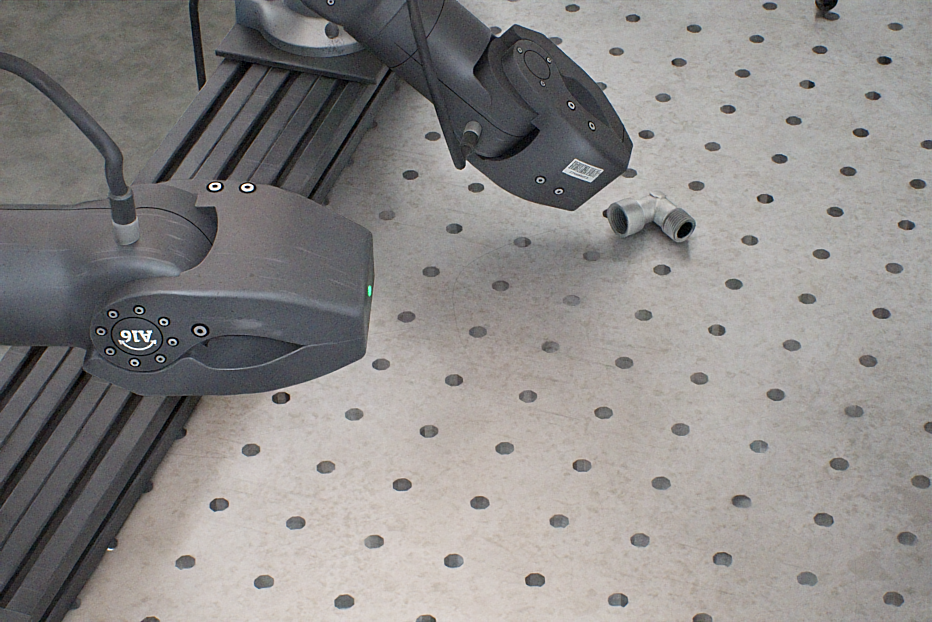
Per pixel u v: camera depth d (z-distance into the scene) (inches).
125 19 129.19
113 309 36.19
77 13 129.76
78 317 36.96
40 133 120.30
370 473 52.60
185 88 123.53
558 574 49.98
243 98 62.22
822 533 50.88
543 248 59.26
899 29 67.81
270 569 50.21
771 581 49.74
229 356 37.27
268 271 36.42
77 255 36.51
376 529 51.16
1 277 36.61
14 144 119.52
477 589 49.65
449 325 56.82
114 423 51.98
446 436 53.57
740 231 59.73
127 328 36.48
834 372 55.22
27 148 119.22
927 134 63.13
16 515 49.47
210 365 37.05
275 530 51.17
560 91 56.67
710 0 68.87
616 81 65.43
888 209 60.41
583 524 51.20
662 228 59.33
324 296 36.44
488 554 50.49
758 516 51.33
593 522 51.25
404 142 63.15
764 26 67.66
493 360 55.73
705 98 64.68
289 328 36.54
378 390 54.90
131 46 126.94
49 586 47.92
